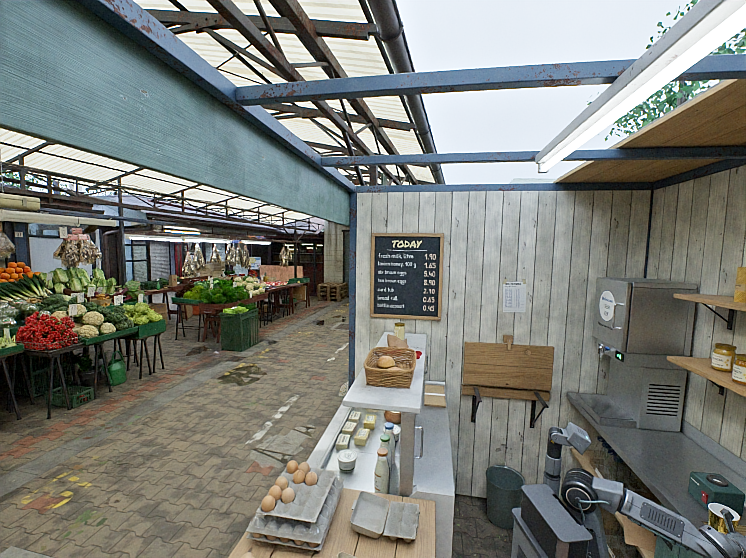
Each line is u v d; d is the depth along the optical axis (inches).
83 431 125.25
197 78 31.13
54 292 198.84
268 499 42.44
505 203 86.49
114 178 205.05
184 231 334.23
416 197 90.39
